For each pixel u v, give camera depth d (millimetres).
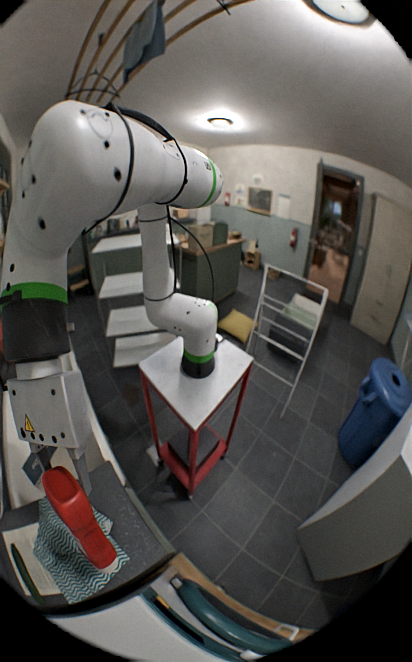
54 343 163
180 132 3327
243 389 889
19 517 168
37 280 152
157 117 2441
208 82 1411
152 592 115
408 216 1254
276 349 2219
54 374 166
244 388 882
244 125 2601
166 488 1049
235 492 1020
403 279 1599
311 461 1091
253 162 3937
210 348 700
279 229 3988
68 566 139
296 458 1153
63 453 472
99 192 131
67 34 345
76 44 489
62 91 990
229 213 4957
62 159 87
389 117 493
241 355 837
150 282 649
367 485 322
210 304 670
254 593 366
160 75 1261
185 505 954
